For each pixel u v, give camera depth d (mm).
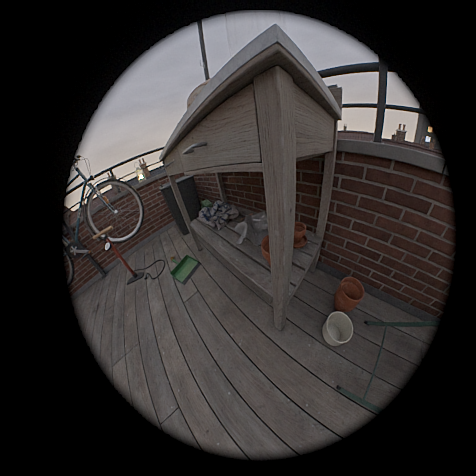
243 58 92
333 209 599
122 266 1143
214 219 882
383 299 555
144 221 1416
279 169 171
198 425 262
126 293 823
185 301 778
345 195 521
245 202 1119
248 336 587
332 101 223
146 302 762
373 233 488
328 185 507
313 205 676
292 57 86
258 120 150
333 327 537
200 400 346
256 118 154
